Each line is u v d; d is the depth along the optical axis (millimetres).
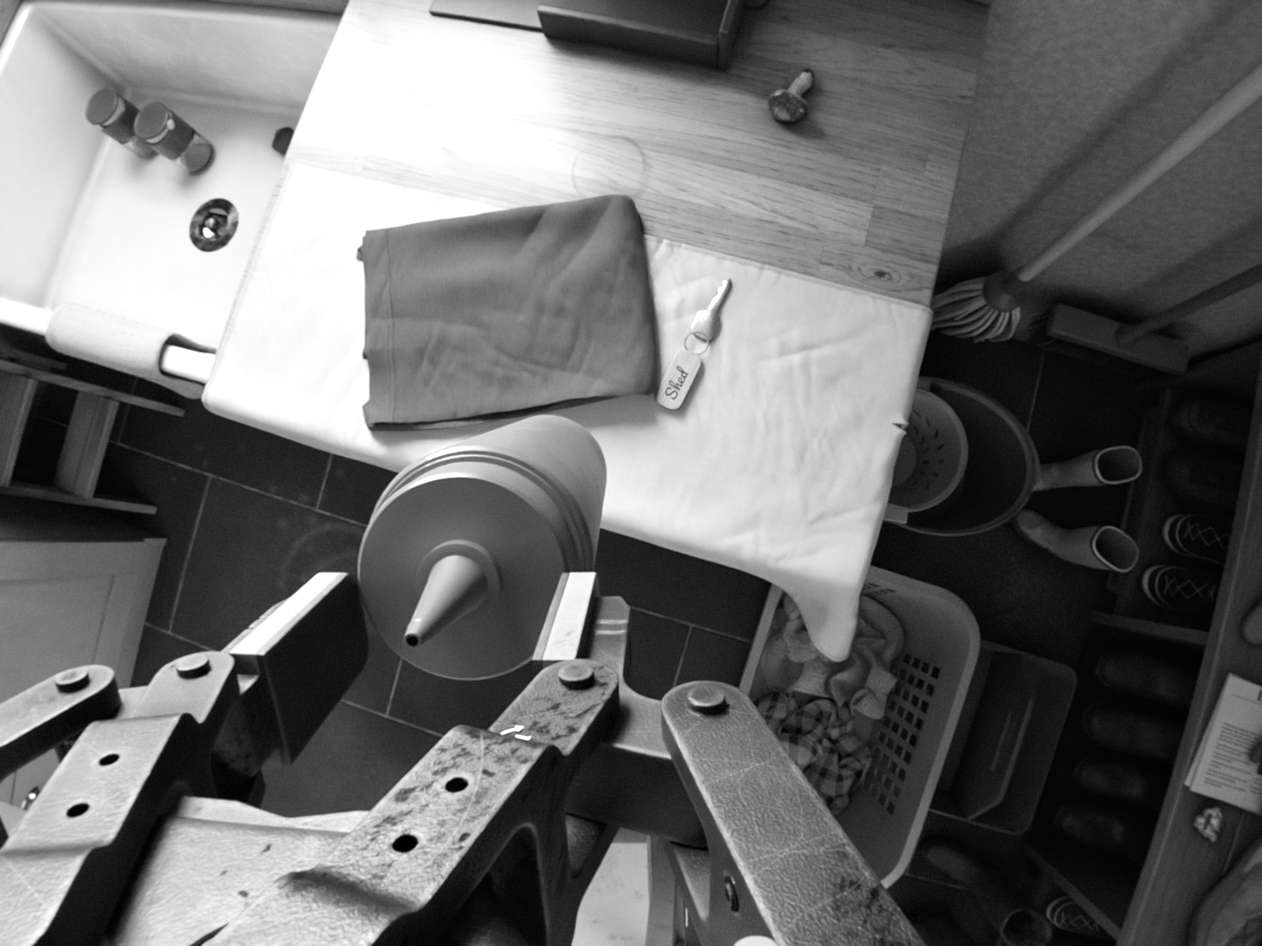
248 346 670
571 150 663
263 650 110
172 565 1612
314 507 1597
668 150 656
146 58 891
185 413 1641
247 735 105
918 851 1442
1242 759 969
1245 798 964
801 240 640
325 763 1548
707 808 75
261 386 665
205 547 1610
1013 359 1510
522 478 153
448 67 680
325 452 1605
